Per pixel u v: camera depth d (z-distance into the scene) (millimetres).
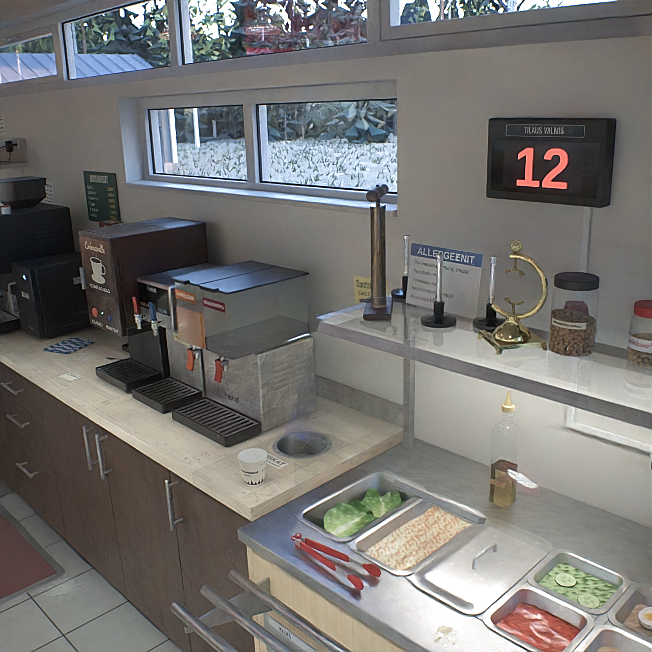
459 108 1738
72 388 2505
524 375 1785
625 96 1439
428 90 1792
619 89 1444
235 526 1857
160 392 2362
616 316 1569
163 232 2403
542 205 1638
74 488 2706
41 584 2822
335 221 2152
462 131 1748
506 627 1330
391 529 1650
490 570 1443
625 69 1425
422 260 1655
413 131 1858
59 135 3405
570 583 1435
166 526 2172
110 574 2647
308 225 2245
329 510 1681
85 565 2945
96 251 2355
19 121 3726
